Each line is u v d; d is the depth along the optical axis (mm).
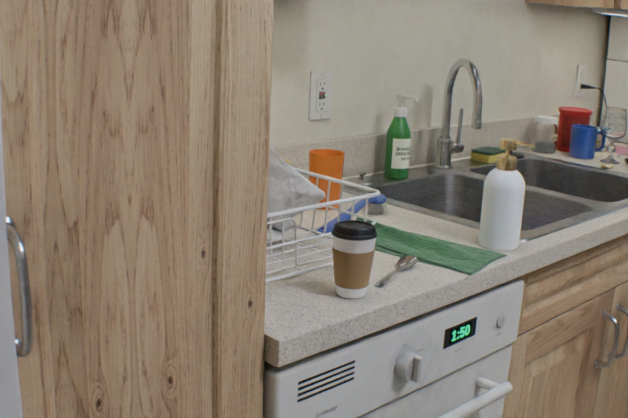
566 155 2399
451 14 2120
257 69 917
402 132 1916
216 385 981
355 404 1152
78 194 792
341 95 1894
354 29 1877
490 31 2261
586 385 1795
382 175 1980
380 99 1993
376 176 1965
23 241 758
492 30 2267
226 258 945
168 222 878
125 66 798
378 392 1185
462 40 2177
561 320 1618
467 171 2075
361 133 1970
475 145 2287
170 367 922
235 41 887
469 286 1281
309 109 1827
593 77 2761
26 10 710
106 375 861
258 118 934
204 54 869
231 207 934
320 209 1640
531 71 2459
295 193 1350
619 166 2267
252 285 984
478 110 1865
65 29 745
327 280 1229
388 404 1225
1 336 646
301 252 1359
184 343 929
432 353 1263
